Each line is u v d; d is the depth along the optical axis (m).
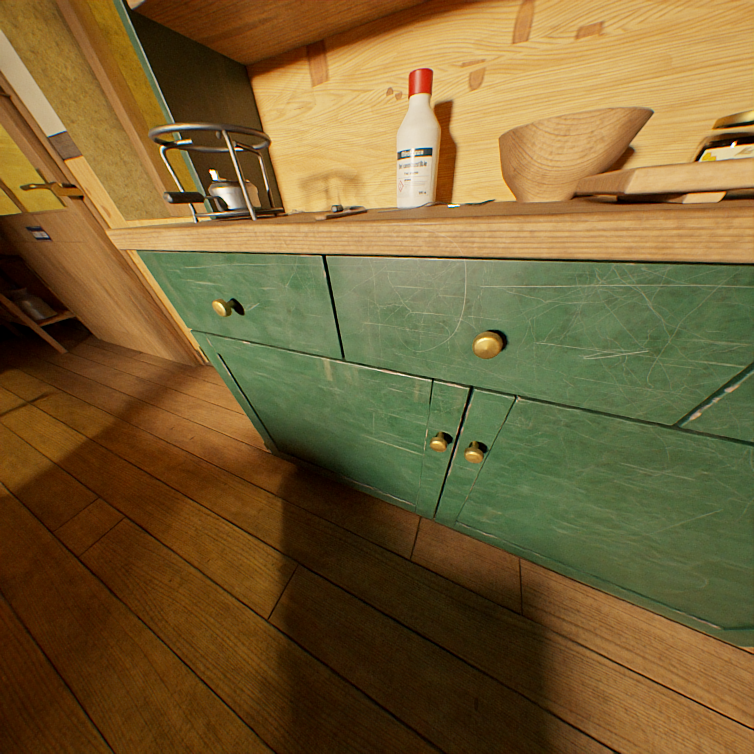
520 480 0.442
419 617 0.620
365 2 0.386
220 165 0.535
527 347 0.272
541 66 0.392
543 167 0.333
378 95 0.488
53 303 2.175
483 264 0.237
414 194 0.455
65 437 1.204
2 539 0.829
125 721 0.516
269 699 0.529
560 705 0.503
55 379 1.654
